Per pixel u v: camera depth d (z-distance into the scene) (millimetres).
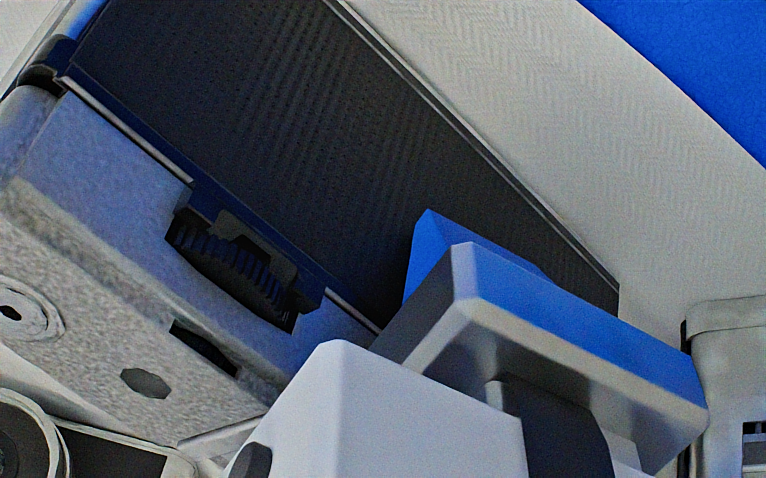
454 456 77
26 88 97
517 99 150
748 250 165
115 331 101
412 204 135
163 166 104
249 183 112
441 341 90
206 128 110
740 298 174
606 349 95
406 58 148
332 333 115
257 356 105
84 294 97
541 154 158
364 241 124
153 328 99
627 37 140
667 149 152
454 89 151
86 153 96
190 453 118
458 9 139
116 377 109
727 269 170
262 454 77
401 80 144
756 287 172
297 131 122
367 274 122
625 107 147
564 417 89
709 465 154
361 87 135
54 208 91
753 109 145
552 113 151
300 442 73
